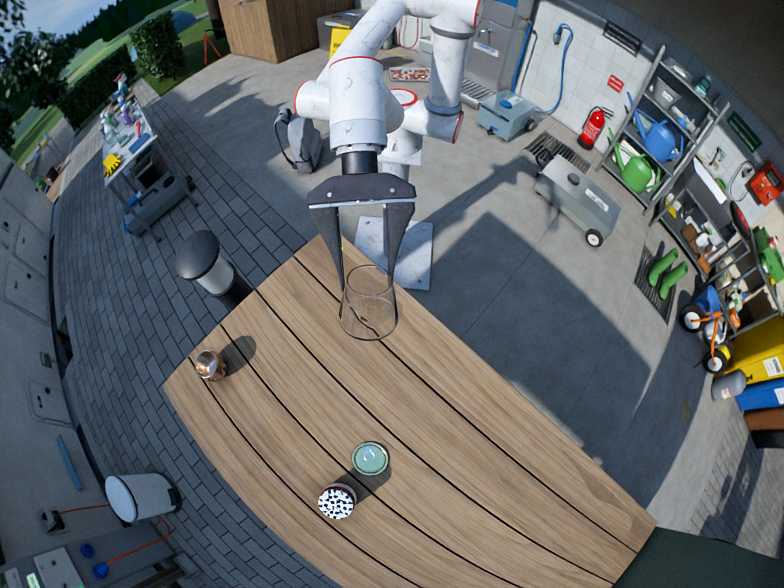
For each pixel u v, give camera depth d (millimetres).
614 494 550
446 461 631
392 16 444
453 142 843
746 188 864
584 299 1612
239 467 606
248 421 655
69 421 1102
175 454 1221
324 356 725
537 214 1840
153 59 2217
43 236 1691
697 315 1323
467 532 553
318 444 644
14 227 1053
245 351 723
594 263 1711
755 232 938
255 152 2049
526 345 1508
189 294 1594
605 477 579
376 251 1692
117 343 1445
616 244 1782
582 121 2123
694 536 265
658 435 1236
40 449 615
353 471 620
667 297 1711
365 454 635
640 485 1111
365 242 1713
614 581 383
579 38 1416
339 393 692
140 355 1430
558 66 1842
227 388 684
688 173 1274
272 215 1804
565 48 1585
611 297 1619
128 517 673
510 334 1531
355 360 723
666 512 950
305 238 1737
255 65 2794
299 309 769
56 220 1977
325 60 2707
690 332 1447
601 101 1783
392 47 2863
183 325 1519
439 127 805
